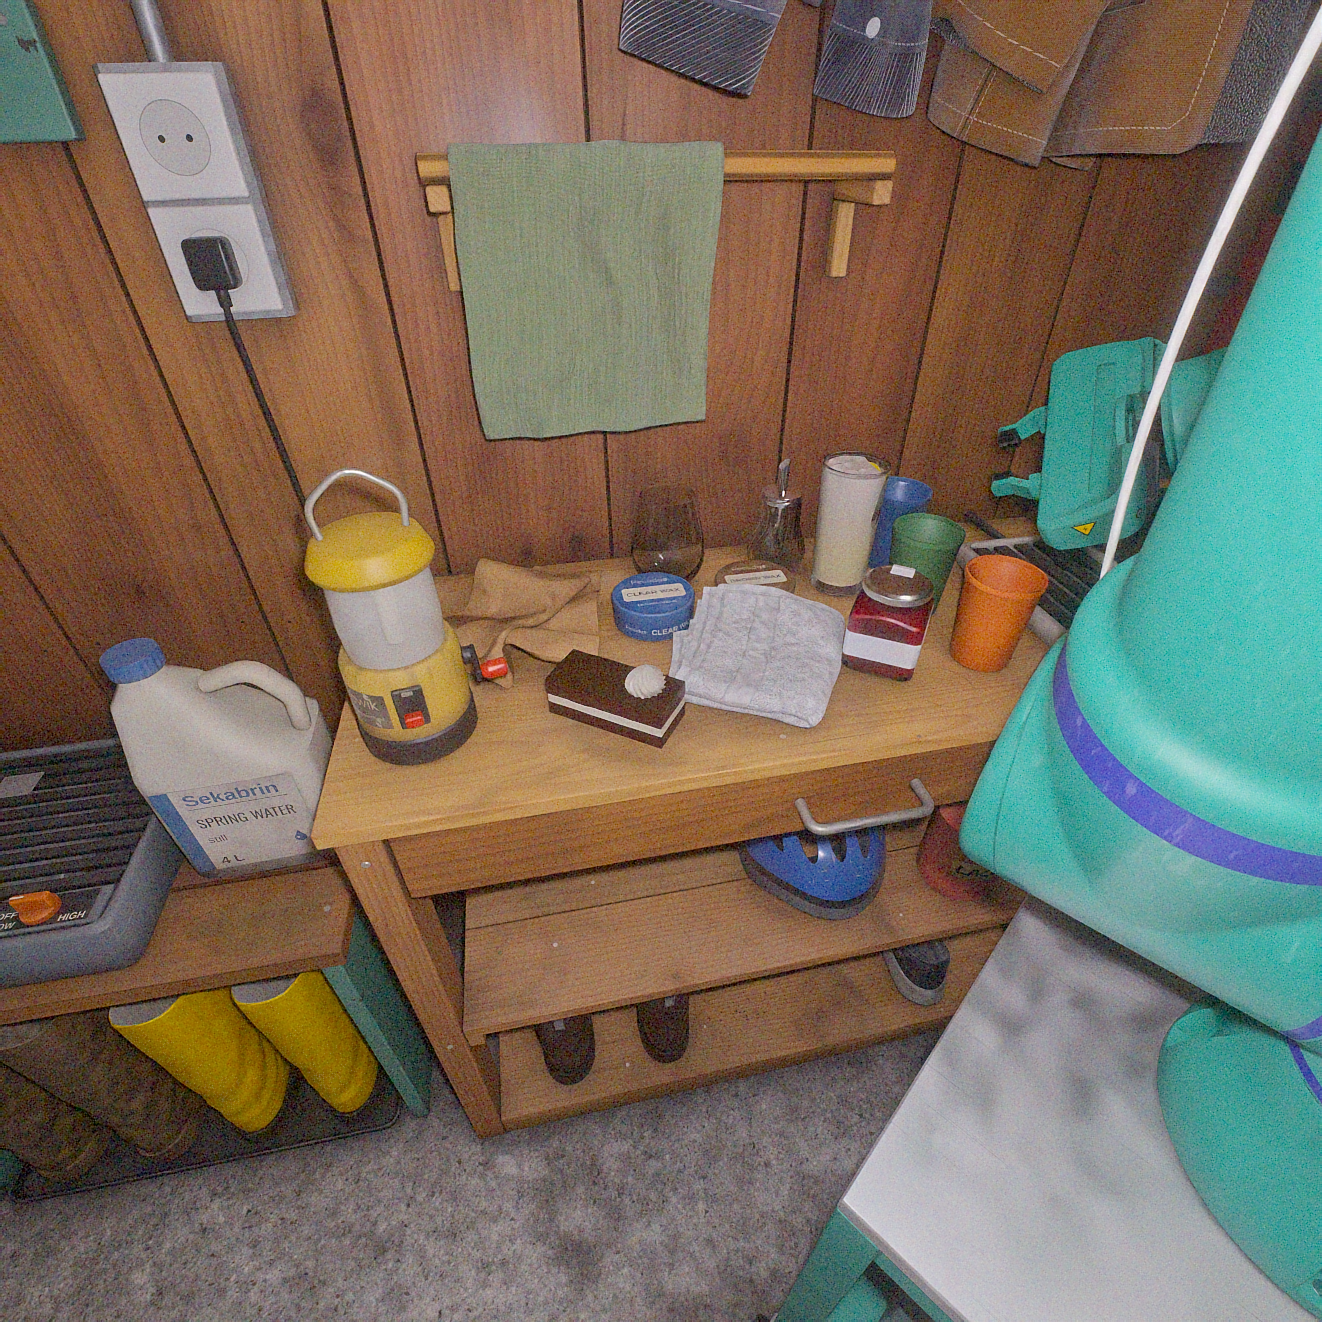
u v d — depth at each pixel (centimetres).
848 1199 39.4
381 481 48.7
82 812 77.9
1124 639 27.3
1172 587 23.3
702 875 93.4
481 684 68.1
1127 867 30.7
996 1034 46.8
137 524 74.0
